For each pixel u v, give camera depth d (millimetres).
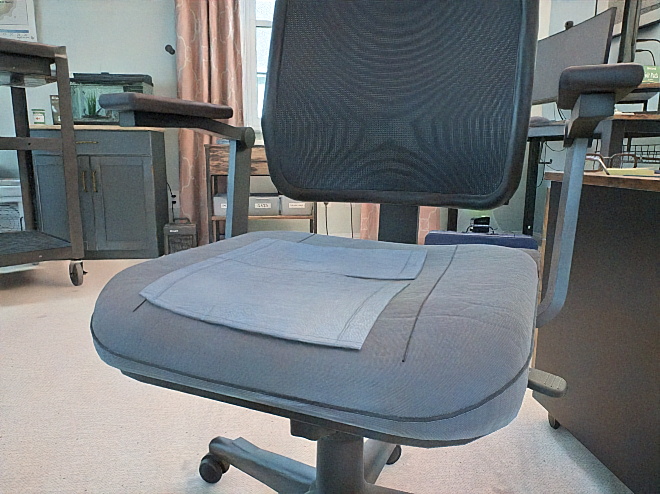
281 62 855
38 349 1575
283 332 466
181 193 3039
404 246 801
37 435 1099
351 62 842
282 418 1174
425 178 813
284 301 516
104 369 1433
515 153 698
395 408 399
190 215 3060
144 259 2896
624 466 849
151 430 1121
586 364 949
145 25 2969
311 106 847
